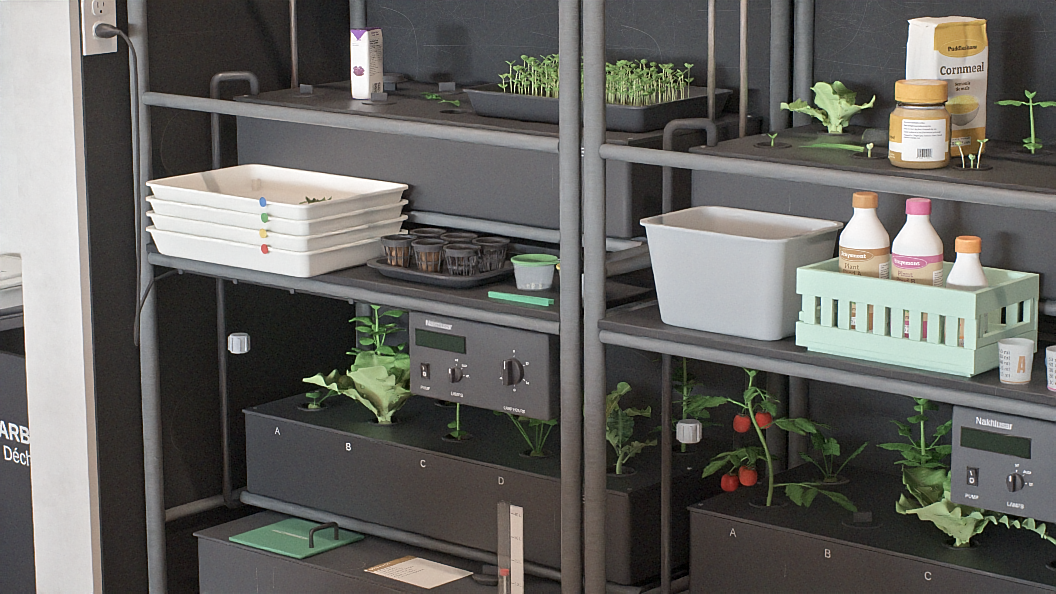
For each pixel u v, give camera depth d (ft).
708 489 14.063
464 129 13.028
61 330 14.674
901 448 13.291
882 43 13.478
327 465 14.907
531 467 14.016
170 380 15.084
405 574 14.148
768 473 14.298
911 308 11.540
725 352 12.202
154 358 14.799
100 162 14.482
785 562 12.942
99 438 14.727
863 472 13.878
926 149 12.181
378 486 14.671
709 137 12.941
